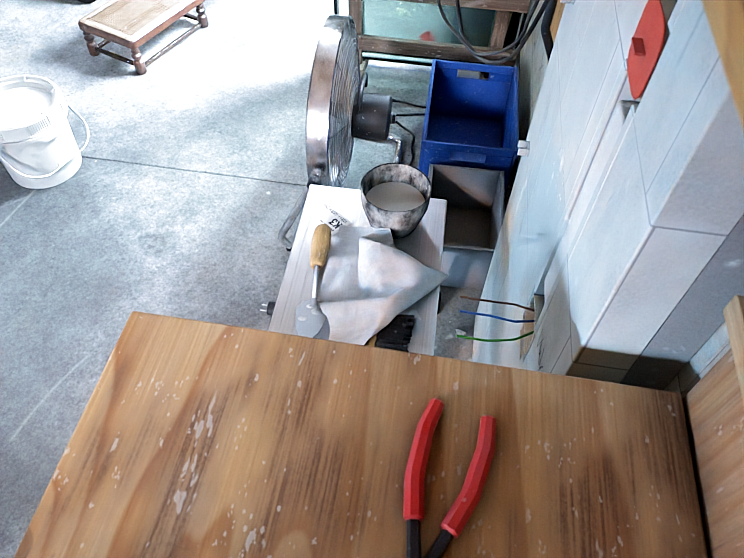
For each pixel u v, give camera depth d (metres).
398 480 0.484
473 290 1.665
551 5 1.202
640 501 0.476
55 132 1.761
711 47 0.387
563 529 0.463
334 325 1.032
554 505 0.473
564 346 0.646
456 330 1.568
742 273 0.471
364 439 0.504
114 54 2.256
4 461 1.363
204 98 2.161
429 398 0.527
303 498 0.474
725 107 0.365
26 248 1.736
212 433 0.505
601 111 0.631
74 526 0.460
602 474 0.488
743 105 0.194
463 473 0.488
